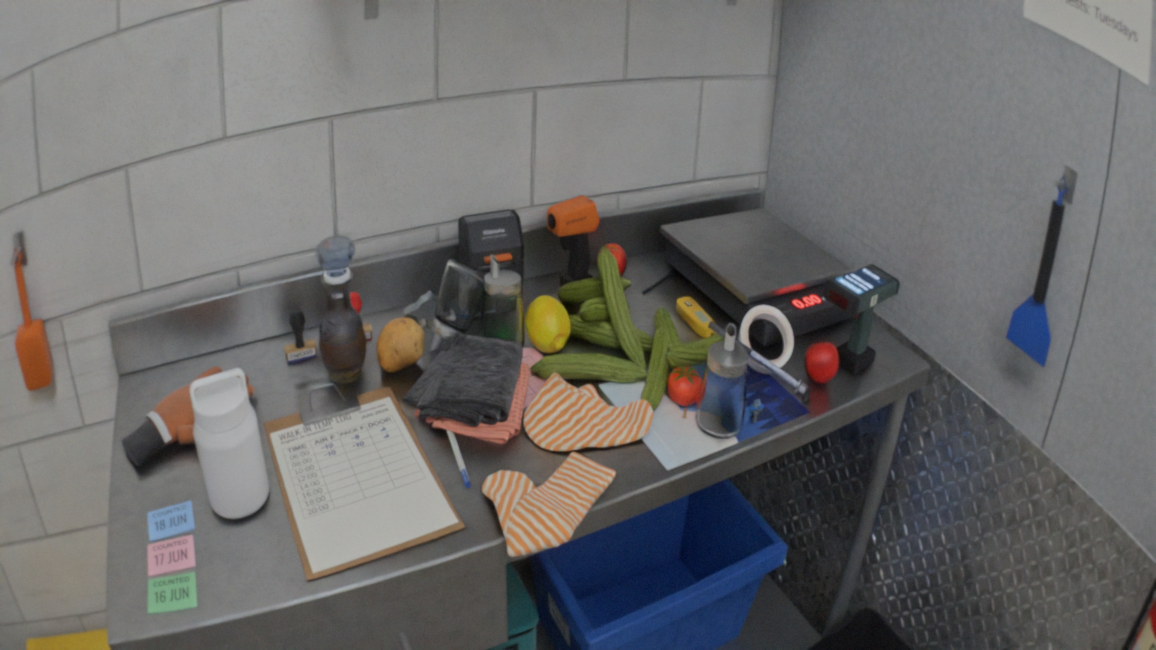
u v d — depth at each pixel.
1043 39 1.003
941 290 1.340
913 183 1.365
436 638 0.981
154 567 0.820
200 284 1.207
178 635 0.755
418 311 1.402
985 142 1.179
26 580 1.148
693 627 1.538
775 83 1.689
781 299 1.411
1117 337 0.953
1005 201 1.159
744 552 1.644
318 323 1.334
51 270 1.021
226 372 0.889
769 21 1.613
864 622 1.569
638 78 1.508
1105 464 0.994
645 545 1.803
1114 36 0.847
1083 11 0.899
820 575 1.784
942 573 1.400
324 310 1.331
